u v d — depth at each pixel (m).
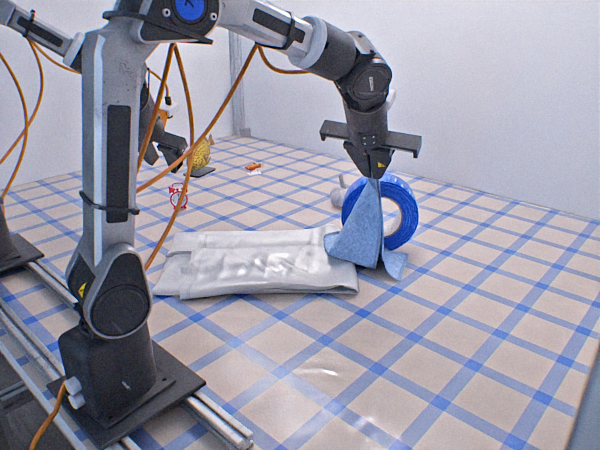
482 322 0.691
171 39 0.404
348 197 0.857
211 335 0.664
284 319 0.699
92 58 0.398
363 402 0.550
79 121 1.309
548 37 0.985
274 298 0.750
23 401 1.344
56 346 0.640
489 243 0.925
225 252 0.843
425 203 1.117
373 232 0.801
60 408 0.539
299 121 1.534
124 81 0.410
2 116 1.164
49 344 0.643
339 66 0.545
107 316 0.450
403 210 0.854
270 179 1.274
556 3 0.956
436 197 1.152
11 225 1.003
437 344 0.646
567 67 0.978
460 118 1.169
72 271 0.495
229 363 0.611
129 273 0.451
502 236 0.954
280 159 1.443
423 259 0.866
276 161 1.424
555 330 0.672
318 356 0.624
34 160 1.249
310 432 0.511
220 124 1.672
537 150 1.069
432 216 1.047
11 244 0.826
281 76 1.528
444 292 0.765
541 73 1.015
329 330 0.675
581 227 0.993
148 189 1.204
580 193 1.035
